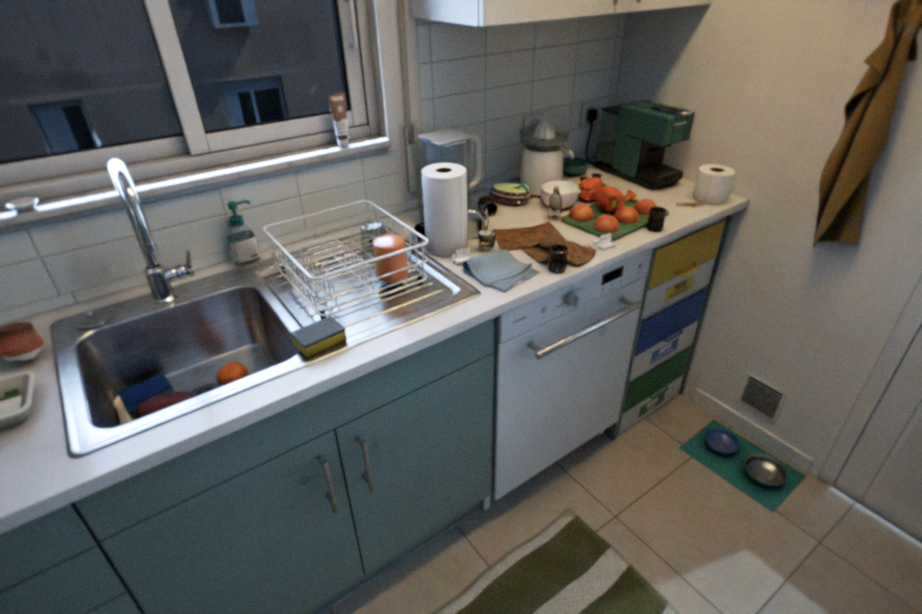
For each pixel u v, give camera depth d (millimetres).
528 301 1324
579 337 1481
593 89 2001
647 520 1799
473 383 1403
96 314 1232
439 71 1592
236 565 1182
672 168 1899
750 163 1754
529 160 1764
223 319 1356
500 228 1618
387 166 1627
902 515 1743
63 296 1268
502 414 1531
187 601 1144
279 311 1248
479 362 1379
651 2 1530
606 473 1962
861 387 1707
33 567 907
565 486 1916
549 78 1852
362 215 1649
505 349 1406
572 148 2072
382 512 1412
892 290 1548
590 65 1939
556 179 1789
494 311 1264
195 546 1091
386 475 1355
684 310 1968
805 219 1674
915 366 1570
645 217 1647
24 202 1168
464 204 1416
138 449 907
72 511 904
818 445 1890
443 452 1457
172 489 1000
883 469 1742
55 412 983
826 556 1689
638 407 2105
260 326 1396
